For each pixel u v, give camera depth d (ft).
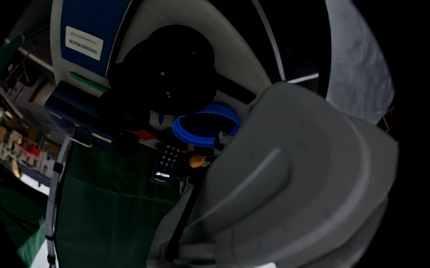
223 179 0.215
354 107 0.482
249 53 0.504
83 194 1.358
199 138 1.324
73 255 0.763
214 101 0.863
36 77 2.595
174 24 0.420
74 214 1.131
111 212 1.570
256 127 0.191
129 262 1.352
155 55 0.365
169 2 0.322
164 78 0.458
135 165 2.127
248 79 0.644
